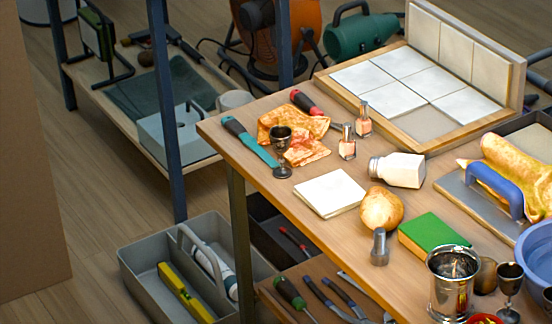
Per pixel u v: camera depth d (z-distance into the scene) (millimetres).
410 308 1769
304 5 3531
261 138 2149
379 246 1836
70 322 2830
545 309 1641
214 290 2766
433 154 2089
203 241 3024
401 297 1790
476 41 2187
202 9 4150
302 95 2248
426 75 2281
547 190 1931
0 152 2661
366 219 1896
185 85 3360
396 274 1835
